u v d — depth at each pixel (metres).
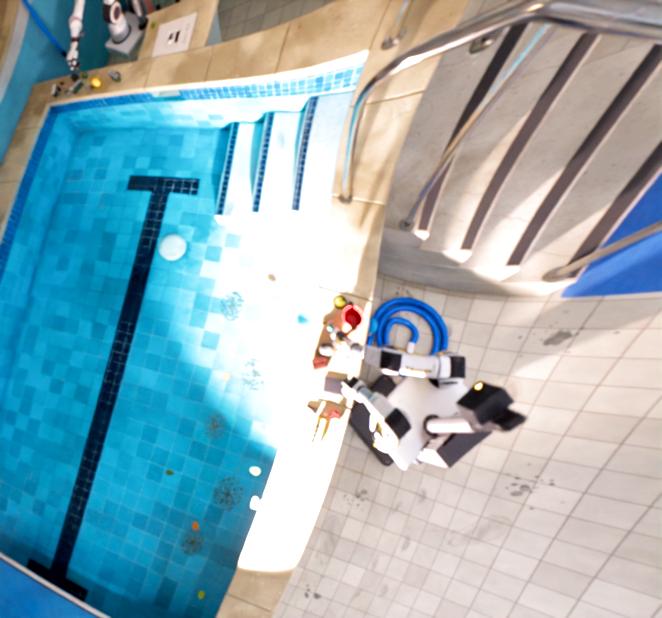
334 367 1.757
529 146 1.632
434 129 1.561
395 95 1.515
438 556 2.042
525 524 1.825
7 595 2.944
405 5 1.422
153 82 2.193
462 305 1.968
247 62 1.865
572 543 1.751
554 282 1.676
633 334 1.677
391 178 1.529
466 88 1.517
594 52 1.785
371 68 1.563
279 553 1.893
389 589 2.205
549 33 0.884
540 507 1.797
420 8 1.491
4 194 2.861
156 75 2.179
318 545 2.510
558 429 1.767
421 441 1.283
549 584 1.789
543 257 1.697
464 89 1.519
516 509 1.842
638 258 1.679
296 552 1.847
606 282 1.711
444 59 1.557
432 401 1.256
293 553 1.855
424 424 1.271
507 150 1.554
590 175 1.652
